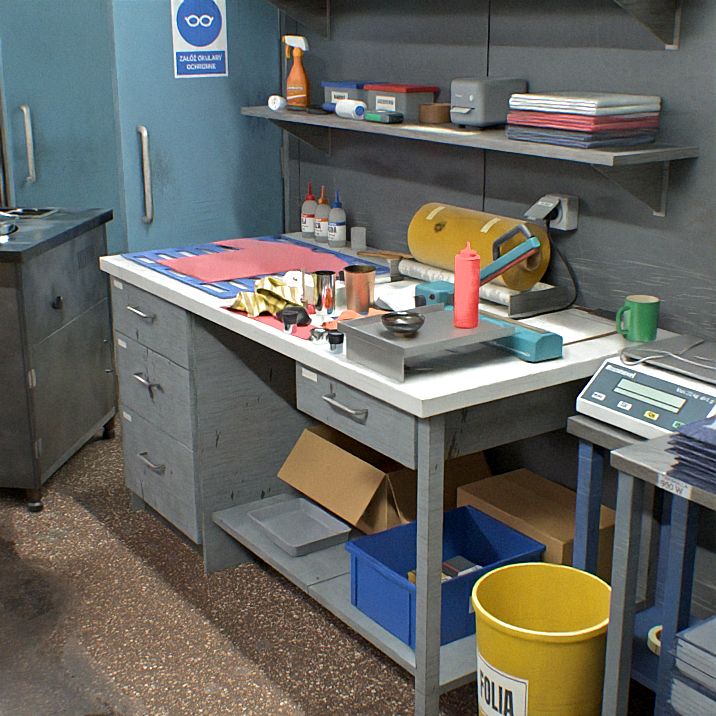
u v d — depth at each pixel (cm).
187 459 327.4
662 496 274.0
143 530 363.7
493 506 287.1
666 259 264.5
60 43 464.2
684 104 252.6
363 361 240.7
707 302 256.7
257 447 334.3
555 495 293.4
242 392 326.6
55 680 281.6
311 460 326.3
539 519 279.3
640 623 269.6
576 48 276.8
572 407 254.3
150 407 344.3
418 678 244.0
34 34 457.3
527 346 242.1
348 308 285.5
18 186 468.6
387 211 354.9
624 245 274.7
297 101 362.7
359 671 284.9
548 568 242.6
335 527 317.1
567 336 261.6
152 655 292.5
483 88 283.5
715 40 242.9
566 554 269.1
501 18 297.0
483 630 225.8
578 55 276.6
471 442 238.6
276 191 404.4
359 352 241.4
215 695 275.1
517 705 223.4
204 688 278.0
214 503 330.4
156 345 332.1
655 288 268.8
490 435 241.4
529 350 241.8
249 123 391.6
